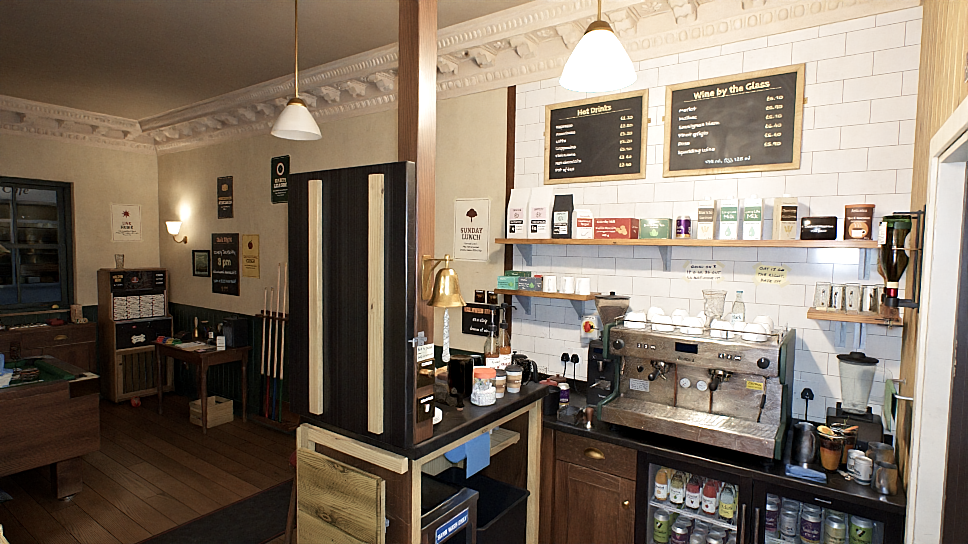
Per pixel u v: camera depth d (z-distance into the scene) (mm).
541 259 3080
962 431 1454
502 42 2969
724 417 2149
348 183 1707
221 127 5012
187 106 4848
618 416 2224
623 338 2254
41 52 3526
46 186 5239
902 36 2082
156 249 5977
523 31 2804
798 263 2320
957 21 1361
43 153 5093
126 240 5720
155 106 4895
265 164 4696
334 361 1785
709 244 2338
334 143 4130
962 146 1261
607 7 2526
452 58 3228
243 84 4168
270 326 4656
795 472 1881
